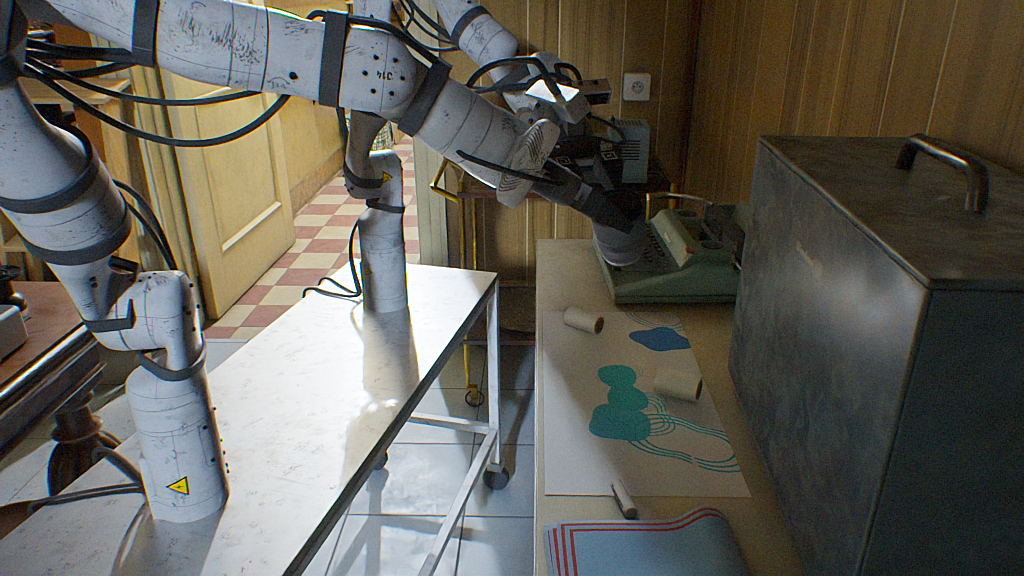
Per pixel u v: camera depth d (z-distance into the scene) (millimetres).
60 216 628
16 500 1871
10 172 575
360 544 1732
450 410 2262
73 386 1199
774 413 774
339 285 1600
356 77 600
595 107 2326
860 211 588
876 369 530
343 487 980
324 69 591
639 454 877
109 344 811
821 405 638
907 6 956
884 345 518
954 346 476
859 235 565
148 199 2465
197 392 873
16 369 994
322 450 1056
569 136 956
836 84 1181
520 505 1860
